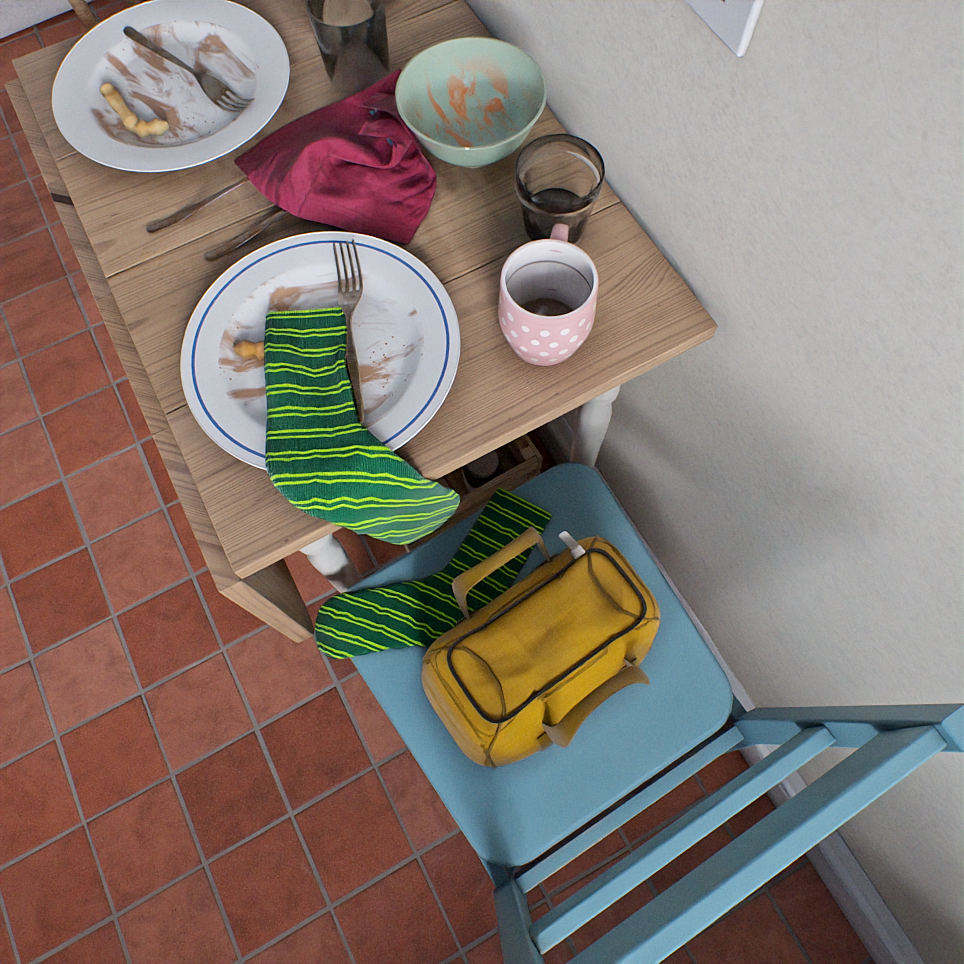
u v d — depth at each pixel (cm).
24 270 168.3
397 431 67.1
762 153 58.4
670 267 75.7
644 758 87.0
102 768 129.8
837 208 54.1
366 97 83.7
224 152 79.1
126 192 80.3
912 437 58.2
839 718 65.4
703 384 84.1
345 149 77.6
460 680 74.4
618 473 124.3
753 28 52.9
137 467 150.5
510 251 76.8
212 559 67.7
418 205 78.6
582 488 99.2
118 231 78.4
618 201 78.9
